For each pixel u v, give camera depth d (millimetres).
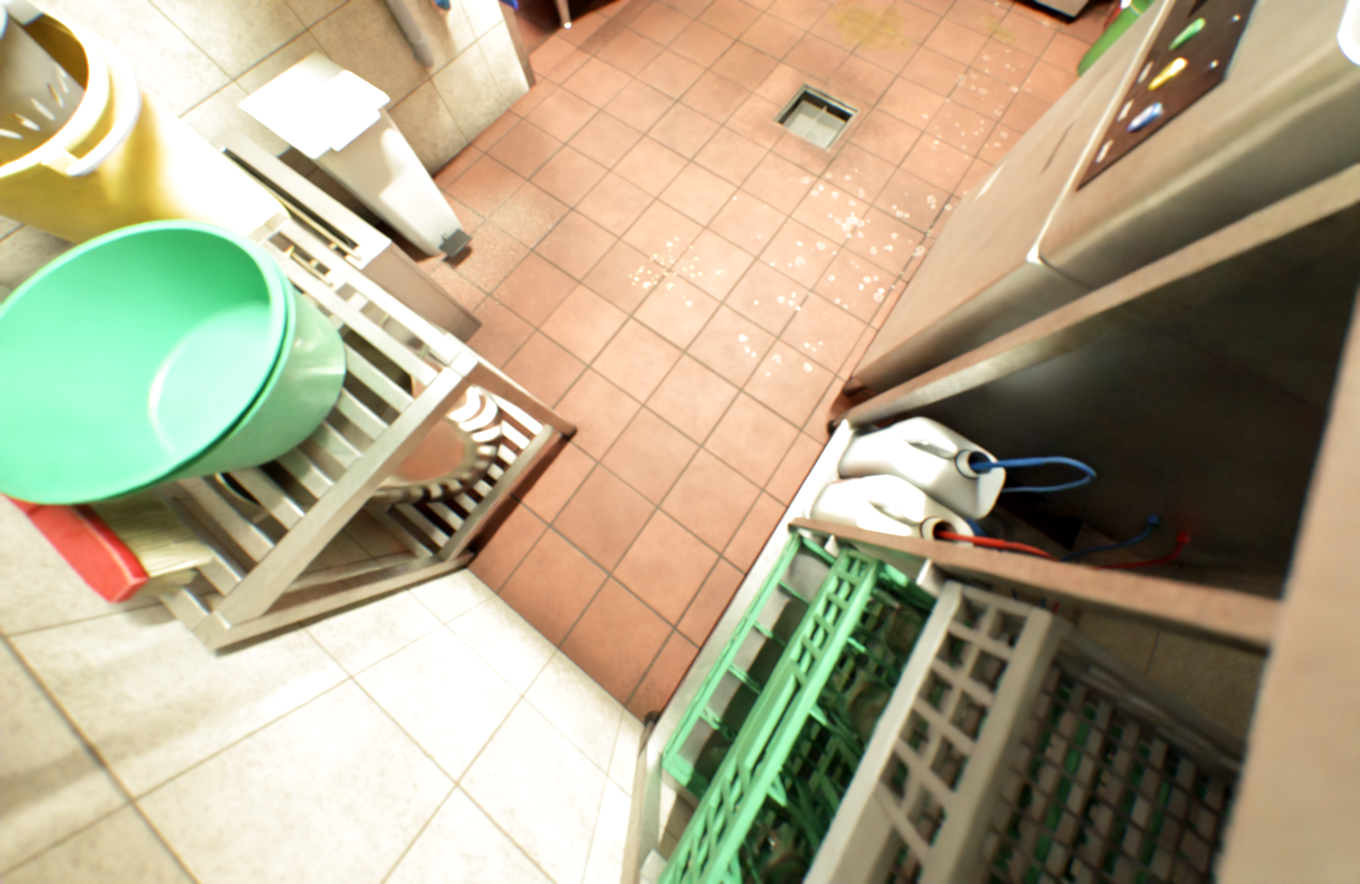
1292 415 392
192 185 534
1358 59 226
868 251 1123
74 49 513
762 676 718
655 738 690
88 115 429
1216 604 169
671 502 921
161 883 261
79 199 455
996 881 408
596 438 964
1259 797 110
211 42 715
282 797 339
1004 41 1375
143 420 424
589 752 627
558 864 442
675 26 1392
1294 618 124
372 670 503
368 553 702
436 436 599
